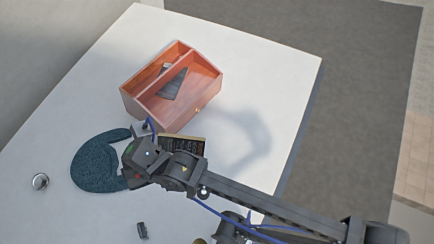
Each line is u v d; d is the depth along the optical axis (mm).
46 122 1248
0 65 1119
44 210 1039
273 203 476
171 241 925
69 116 1246
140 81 1140
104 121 1206
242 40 1341
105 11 1572
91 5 1448
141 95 1048
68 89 1328
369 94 2048
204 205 540
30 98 1356
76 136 1187
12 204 1068
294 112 1102
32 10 1139
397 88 2039
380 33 2352
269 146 1045
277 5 2711
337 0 2652
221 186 508
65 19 1332
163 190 1019
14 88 1239
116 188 1022
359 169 1769
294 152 1021
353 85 2110
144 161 567
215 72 1123
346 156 1829
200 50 1340
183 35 1409
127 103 1122
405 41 2266
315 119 2008
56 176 1105
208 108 1168
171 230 943
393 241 394
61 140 1188
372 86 2081
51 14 1241
